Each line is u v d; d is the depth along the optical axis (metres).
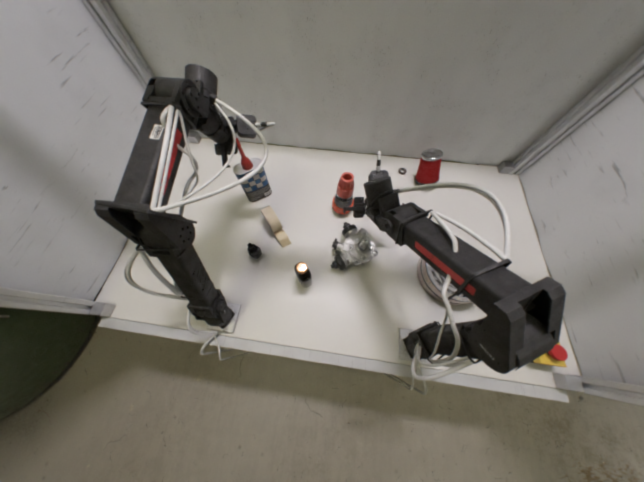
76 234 0.624
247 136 0.528
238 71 0.718
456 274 0.314
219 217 0.822
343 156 0.946
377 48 0.606
